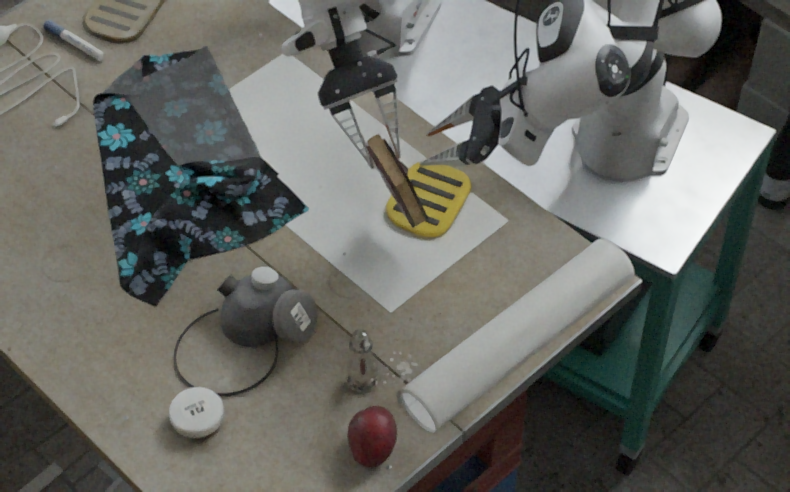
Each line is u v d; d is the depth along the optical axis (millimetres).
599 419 3267
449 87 2946
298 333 2437
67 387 2431
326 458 2354
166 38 2897
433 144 2738
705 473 3189
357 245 2600
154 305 2525
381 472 2340
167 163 2709
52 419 3267
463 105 2426
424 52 3002
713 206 2770
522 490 3165
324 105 2477
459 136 2871
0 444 3230
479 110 2370
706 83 3751
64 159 2717
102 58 2861
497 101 2329
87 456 3213
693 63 3778
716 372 3338
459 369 2372
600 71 2177
